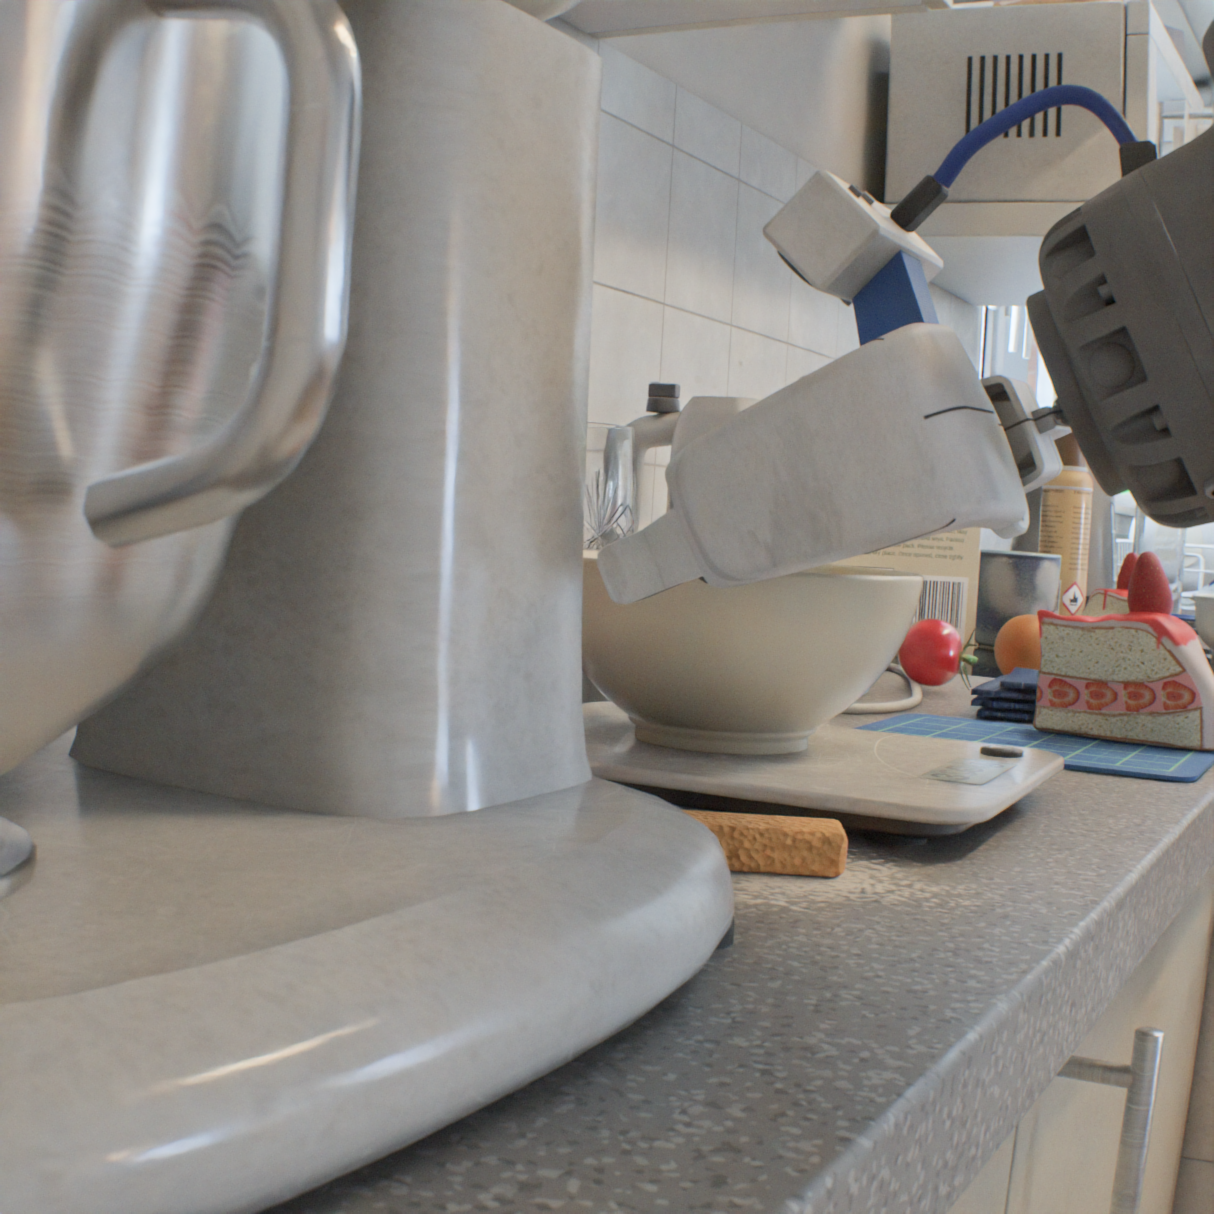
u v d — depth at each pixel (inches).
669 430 46.16
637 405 56.28
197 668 14.51
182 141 8.30
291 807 13.87
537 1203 9.27
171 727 14.64
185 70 8.25
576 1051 11.14
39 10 7.38
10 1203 6.97
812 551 14.94
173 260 8.39
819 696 22.84
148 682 14.82
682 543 17.39
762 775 21.64
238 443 7.54
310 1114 8.46
